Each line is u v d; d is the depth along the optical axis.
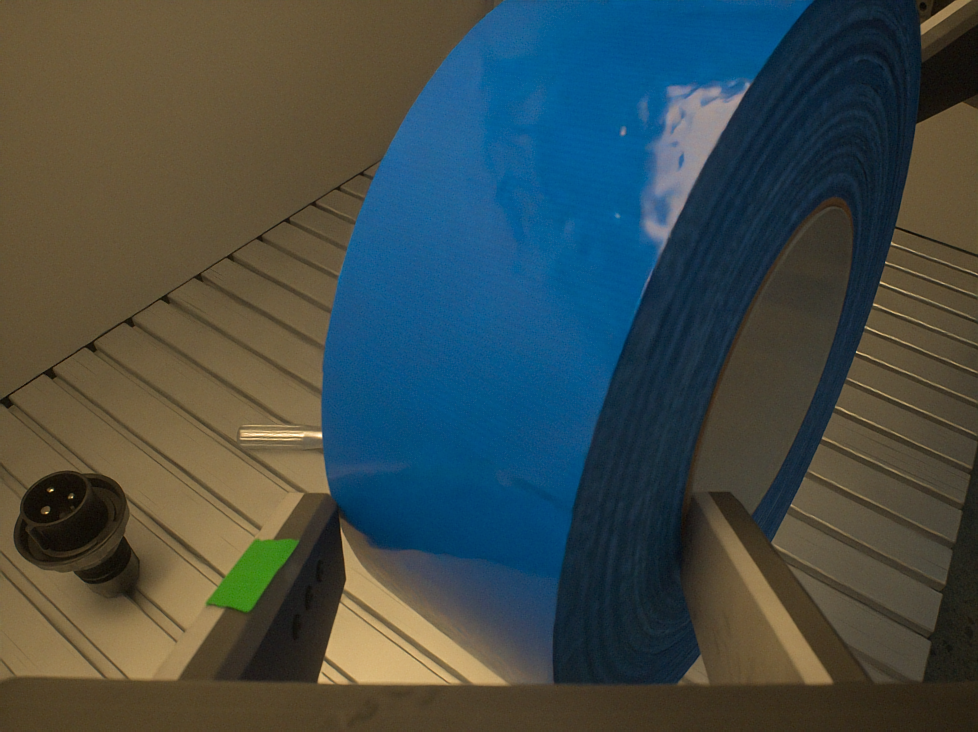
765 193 0.099
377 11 0.854
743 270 0.103
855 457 0.643
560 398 0.084
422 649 0.507
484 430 0.092
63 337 0.686
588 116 0.091
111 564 0.507
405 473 0.104
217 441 0.632
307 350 0.715
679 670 0.165
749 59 0.084
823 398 0.189
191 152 0.719
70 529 0.454
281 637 0.092
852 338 0.193
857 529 0.583
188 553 0.565
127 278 0.720
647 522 0.108
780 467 0.173
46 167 0.601
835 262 0.159
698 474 0.177
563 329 0.084
